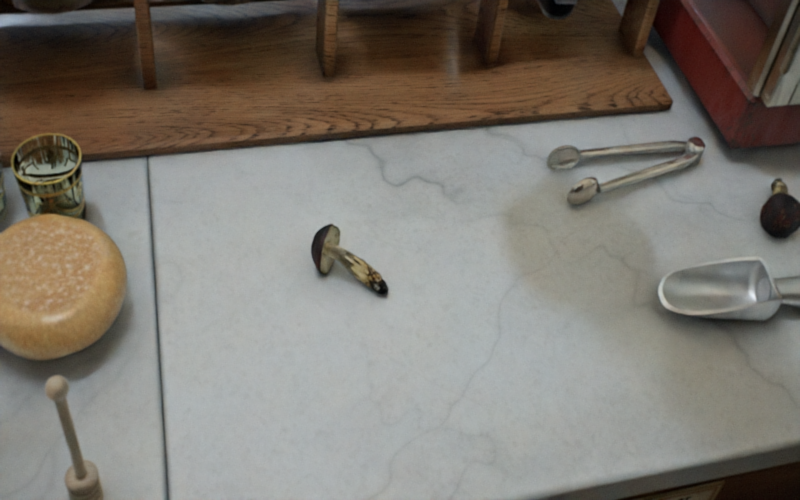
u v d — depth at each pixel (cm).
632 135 85.4
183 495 57.1
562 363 67.3
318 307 67.9
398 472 59.9
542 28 92.7
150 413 60.5
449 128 82.4
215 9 88.0
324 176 76.9
